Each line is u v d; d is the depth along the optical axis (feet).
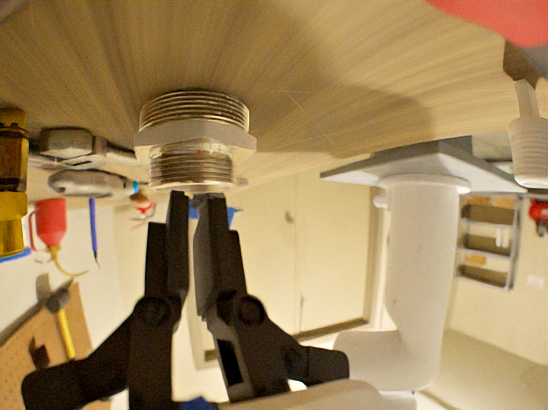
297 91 0.318
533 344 7.644
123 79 0.222
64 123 0.287
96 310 3.290
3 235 0.200
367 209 8.400
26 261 1.429
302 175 7.092
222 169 0.361
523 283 8.292
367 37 0.177
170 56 0.200
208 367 6.447
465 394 6.820
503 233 9.131
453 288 11.674
